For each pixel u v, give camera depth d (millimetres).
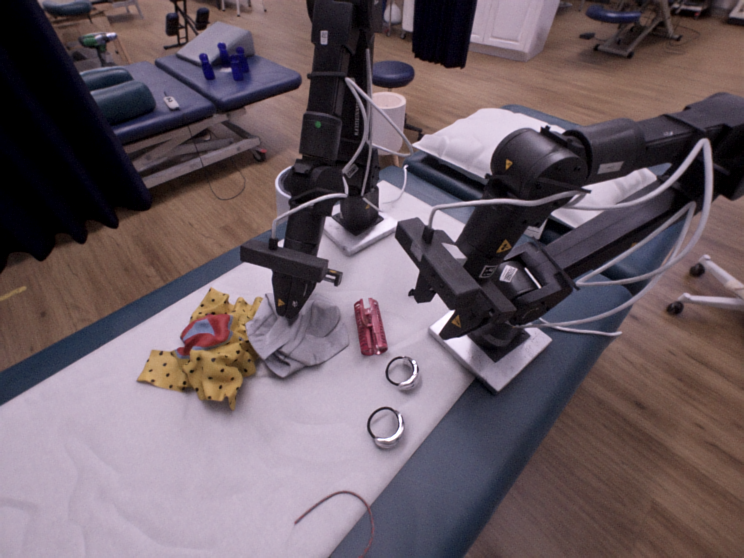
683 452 1135
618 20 3208
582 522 1010
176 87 2023
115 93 1638
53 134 981
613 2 5672
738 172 356
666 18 3758
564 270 448
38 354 591
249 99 2019
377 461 473
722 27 4621
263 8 5479
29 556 407
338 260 730
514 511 1029
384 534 422
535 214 325
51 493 449
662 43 4151
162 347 593
